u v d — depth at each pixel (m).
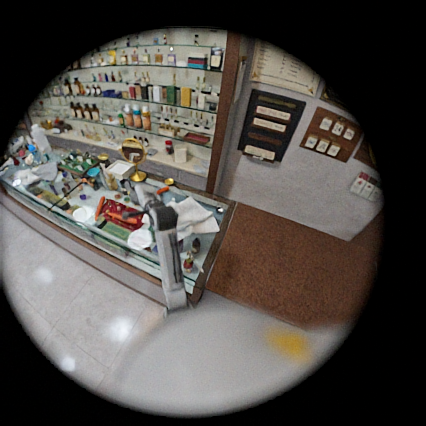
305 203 1.781
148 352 0.085
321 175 1.500
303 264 0.763
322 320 0.605
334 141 1.239
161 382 0.066
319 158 1.406
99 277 1.551
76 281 1.510
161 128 1.608
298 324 0.601
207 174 1.756
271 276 0.725
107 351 1.183
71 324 1.278
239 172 1.874
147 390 0.065
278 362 0.064
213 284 0.697
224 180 2.034
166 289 0.532
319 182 1.554
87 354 1.153
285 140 1.424
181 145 1.846
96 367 1.103
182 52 1.242
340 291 0.678
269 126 1.374
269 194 1.907
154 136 1.990
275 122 1.358
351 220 1.649
